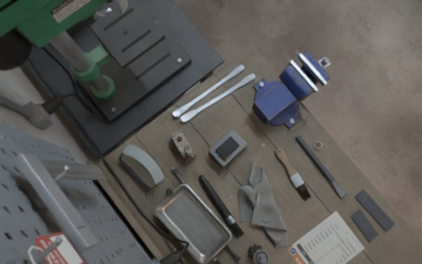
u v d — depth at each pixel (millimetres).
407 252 1283
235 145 1272
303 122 1354
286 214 1300
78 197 803
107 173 1316
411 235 1293
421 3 2414
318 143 1342
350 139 2262
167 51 1461
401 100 2306
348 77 2326
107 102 1425
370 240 1284
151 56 1457
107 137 1438
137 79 1440
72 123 1445
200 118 1352
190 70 1486
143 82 1439
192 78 1481
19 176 600
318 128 1351
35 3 727
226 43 2354
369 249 1283
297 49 2353
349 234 1290
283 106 1256
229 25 2374
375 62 2344
